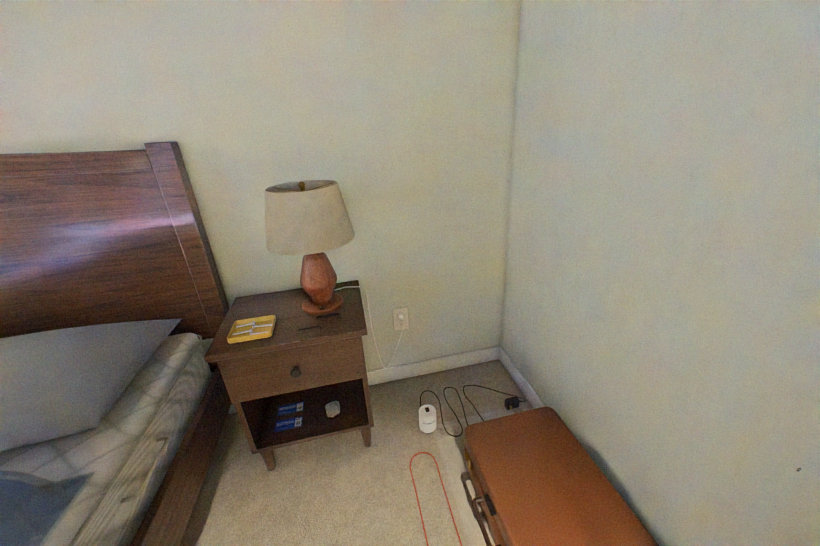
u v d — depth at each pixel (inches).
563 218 45.18
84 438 33.34
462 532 42.76
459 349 69.27
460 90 50.36
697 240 28.28
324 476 50.15
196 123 44.16
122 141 43.10
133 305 48.27
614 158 35.46
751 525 27.85
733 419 27.68
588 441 46.43
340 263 56.23
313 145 48.47
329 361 44.45
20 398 32.21
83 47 39.18
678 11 27.55
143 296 48.12
